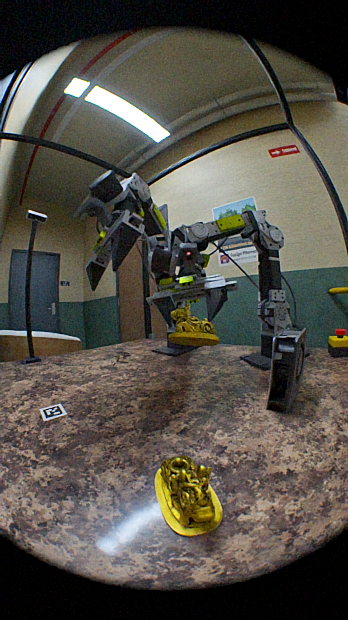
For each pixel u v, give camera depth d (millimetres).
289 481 72
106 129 1236
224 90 662
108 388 327
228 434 172
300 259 938
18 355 954
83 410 232
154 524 55
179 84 645
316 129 502
